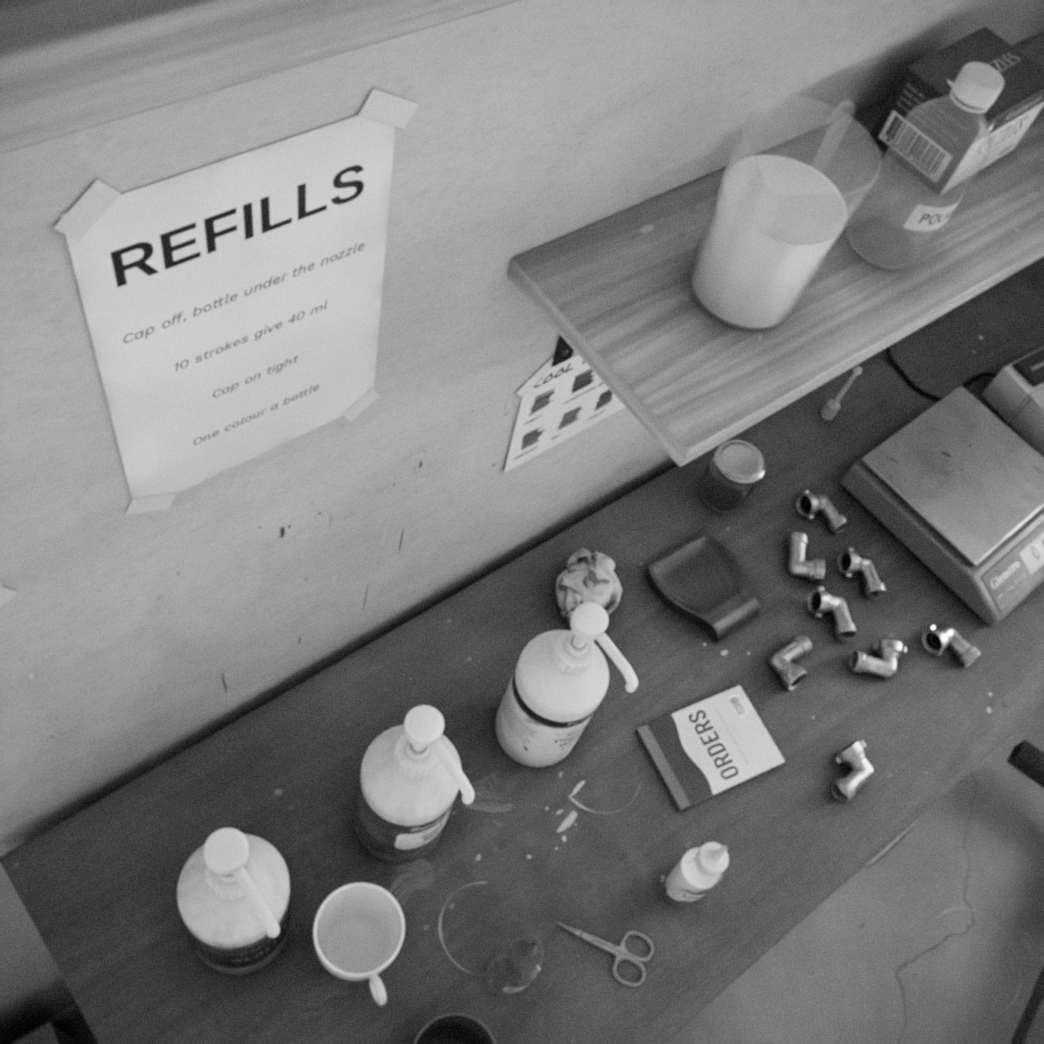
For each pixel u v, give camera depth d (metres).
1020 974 2.159
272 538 0.990
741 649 1.380
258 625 1.114
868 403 1.639
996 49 1.017
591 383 1.165
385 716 1.250
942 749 1.358
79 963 1.064
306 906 1.129
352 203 0.708
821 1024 2.041
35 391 0.661
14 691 0.914
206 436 0.804
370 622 1.303
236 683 1.192
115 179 0.578
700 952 1.177
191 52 0.234
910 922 2.173
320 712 1.238
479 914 1.156
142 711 1.098
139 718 1.107
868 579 1.448
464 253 0.833
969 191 1.030
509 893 1.173
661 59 0.800
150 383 0.719
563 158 0.819
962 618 1.466
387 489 1.060
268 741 1.211
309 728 1.227
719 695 1.331
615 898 1.190
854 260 0.951
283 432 0.865
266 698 1.282
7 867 1.097
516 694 1.145
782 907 1.219
